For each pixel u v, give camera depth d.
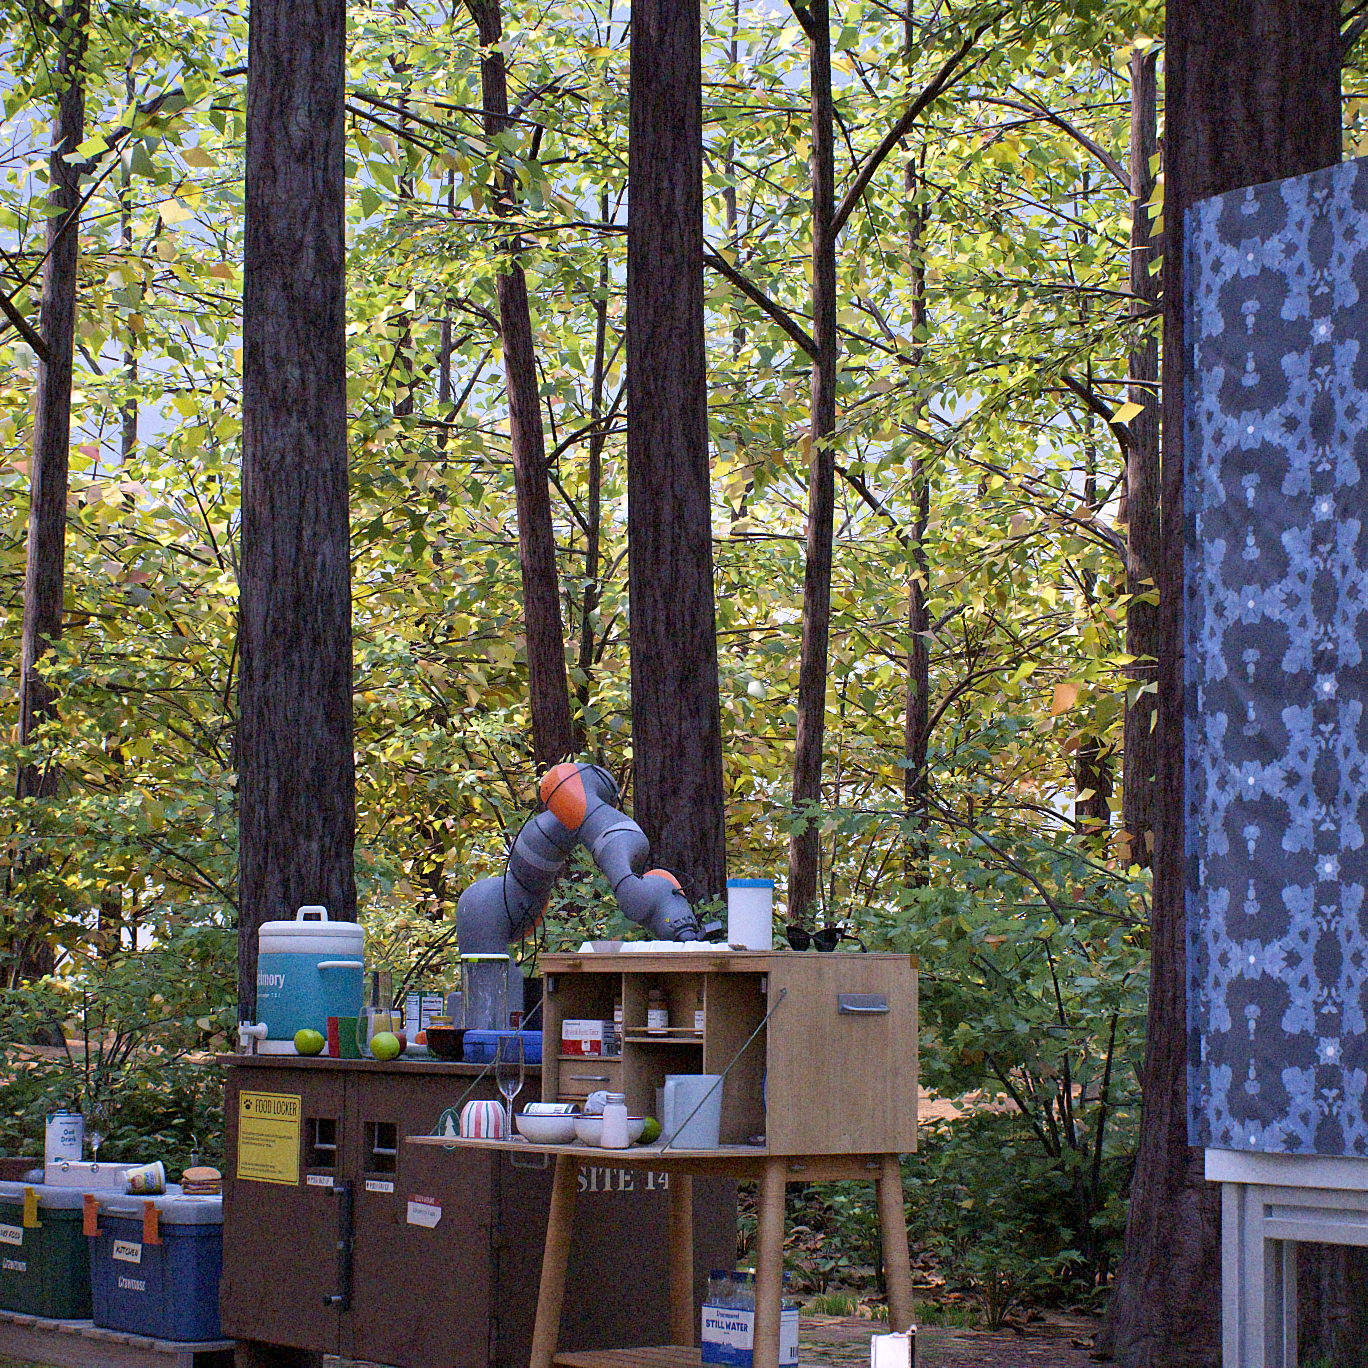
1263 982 2.680
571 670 41.757
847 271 40.804
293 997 7.954
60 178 31.706
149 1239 8.298
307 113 12.122
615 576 47.315
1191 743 2.795
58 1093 17.064
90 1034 17.332
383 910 29.589
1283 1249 2.716
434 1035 7.461
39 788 28.149
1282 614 2.700
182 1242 8.255
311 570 12.012
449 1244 7.267
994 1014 10.341
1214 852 2.750
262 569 12.027
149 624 43.041
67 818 17.502
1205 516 2.783
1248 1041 2.690
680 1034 6.811
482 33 37.980
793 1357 6.579
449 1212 7.276
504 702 42.553
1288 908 2.670
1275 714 2.695
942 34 19.025
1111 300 22.187
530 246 27.391
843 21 43.239
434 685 41.034
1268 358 2.731
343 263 12.208
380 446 39.792
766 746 45.332
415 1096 7.422
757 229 43.762
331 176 12.159
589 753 42.462
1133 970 9.621
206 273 36.926
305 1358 8.408
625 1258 7.359
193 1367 8.483
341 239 12.199
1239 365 2.754
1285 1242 2.717
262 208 12.119
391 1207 7.471
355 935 8.038
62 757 28.483
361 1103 7.607
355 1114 7.625
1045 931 10.588
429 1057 7.672
